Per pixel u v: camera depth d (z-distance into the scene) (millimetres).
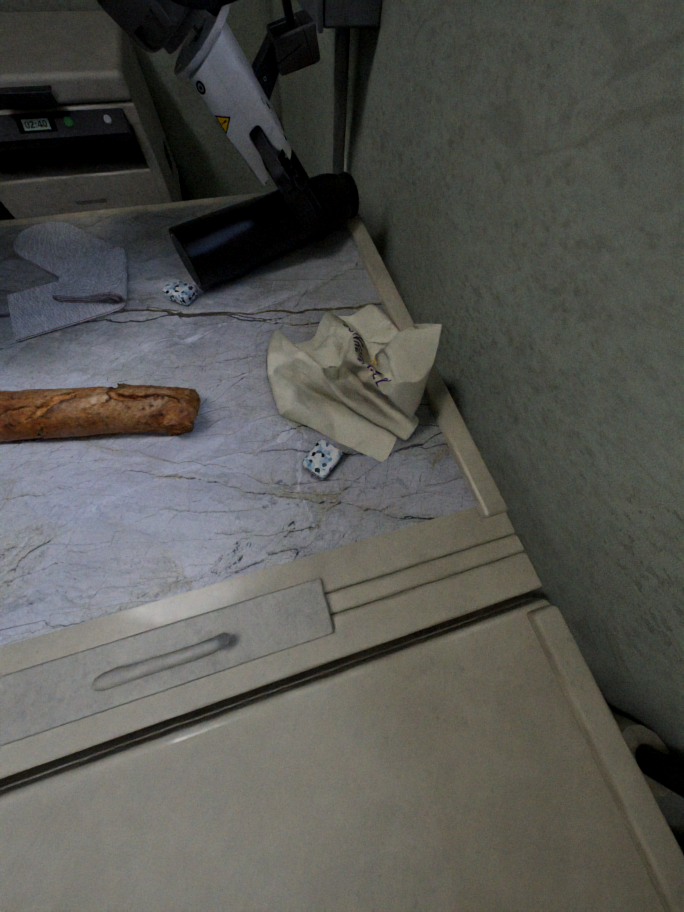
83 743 219
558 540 323
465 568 279
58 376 339
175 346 364
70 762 231
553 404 288
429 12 320
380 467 313
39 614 248
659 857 200
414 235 448
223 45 254
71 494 288
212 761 218
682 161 170
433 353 267
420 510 297
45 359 348
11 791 210
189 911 190
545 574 354
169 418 292
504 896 198
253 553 274
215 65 260
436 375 351
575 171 223
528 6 227
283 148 315
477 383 390
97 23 756
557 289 258
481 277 339
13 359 346
